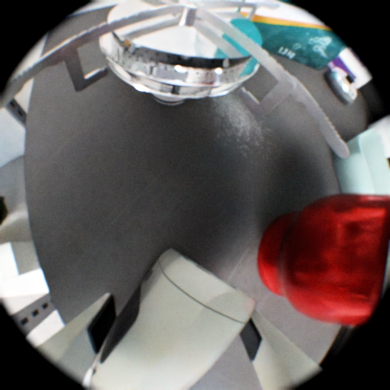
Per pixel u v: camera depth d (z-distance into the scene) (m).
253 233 0.140
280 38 0.157
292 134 0.168
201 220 0.133
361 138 0.176
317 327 0.142
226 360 0.118
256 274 0.136
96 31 0.050
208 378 0.112
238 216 0.140
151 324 0.055
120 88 0.136
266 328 0.060
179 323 0.052
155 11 0.058
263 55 0.065
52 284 0.101
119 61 0.073
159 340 0.050
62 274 0.105
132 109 0.135
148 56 0.067
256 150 0.153
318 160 0.172
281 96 0.075
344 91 0.194
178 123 0.141
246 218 0.141
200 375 0.050
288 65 0.194
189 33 0.067
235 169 0.146
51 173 0.114
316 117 0.068
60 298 0.101
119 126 0.131
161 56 0.066
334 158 0.170
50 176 0.114
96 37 0.053
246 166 0.148
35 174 0.110
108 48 0.073
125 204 0.124
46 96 0.120
